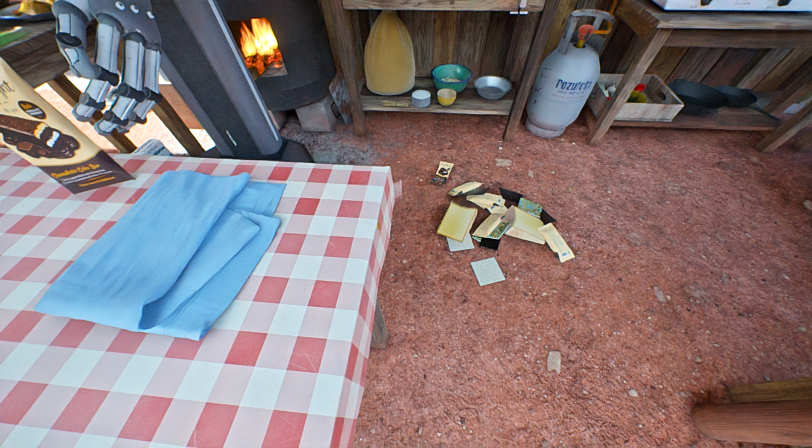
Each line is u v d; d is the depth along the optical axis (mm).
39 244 327
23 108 288
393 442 795
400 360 926
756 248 1167
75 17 265
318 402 226
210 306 271
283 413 222
